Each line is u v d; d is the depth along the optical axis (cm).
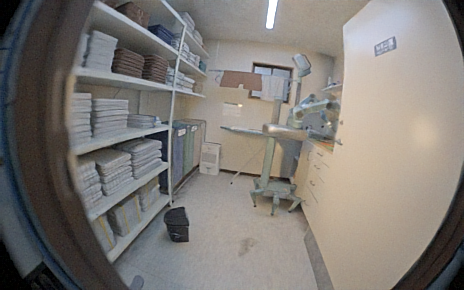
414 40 27.6
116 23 55.8
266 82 219.8
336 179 99.1
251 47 238.5
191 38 163.0
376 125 63.4
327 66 229.7
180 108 253.7
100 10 38.2
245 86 222.6
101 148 94.8
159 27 94.4
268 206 186.8
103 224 65.1
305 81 239.3
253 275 87.6
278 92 219.5
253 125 260.9
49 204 11.4
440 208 16.1
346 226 72.0
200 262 94.5
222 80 224.3
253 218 160.4
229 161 275.6
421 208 25.6
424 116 30.6
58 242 10.7
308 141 192.4
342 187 88.9
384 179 52.0
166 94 201.5
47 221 9.8
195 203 174.0
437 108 23.1
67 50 12.4
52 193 12.6
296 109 148.3
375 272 33.9
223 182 239.9
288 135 152.8
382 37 49.8
